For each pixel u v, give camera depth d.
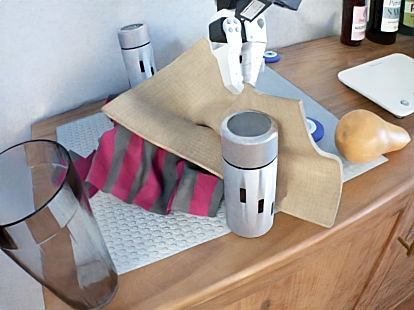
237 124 0.295
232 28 0.390
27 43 0.526
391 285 0.695
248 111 0.307
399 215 0.464
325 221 0.355
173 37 0.629
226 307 0.394
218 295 0.353
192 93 0.487
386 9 0.638
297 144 0.311
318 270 0.444
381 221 0.429
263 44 0.424
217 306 0.368
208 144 0.412
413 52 0.661
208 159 0.395
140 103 0.438
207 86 0.476
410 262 0.657
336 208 0.358
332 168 0.365
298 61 0.656
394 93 0.500
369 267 0.545
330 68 0.623
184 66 0.493
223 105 0.437
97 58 0.594
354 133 0.380
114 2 0.549
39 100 0.591
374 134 0.371
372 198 0.375
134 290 0.323
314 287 0.477
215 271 0.331
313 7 0.708
